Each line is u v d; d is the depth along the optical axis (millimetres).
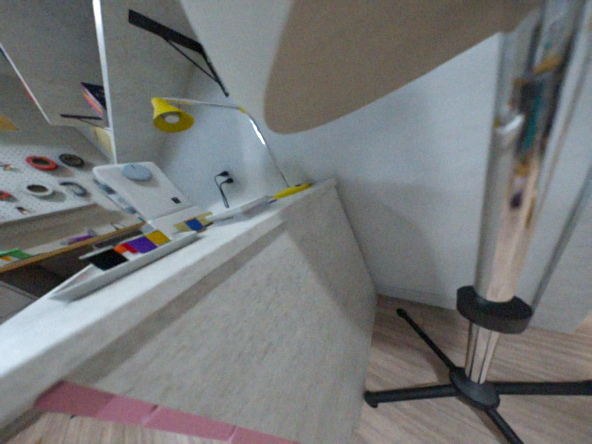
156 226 444
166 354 117
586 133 213
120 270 159
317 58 76
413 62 116
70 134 1203
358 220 495
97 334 88
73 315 106
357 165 386
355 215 488
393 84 147
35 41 465
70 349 81
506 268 130
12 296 687
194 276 129
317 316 285
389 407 386
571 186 249
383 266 578
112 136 577
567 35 62
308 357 250
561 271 318
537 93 73
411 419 359
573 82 68
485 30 109
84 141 1252
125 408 104
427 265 481
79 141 1232
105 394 99
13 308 686
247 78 86
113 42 307
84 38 498
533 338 411
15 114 1038
